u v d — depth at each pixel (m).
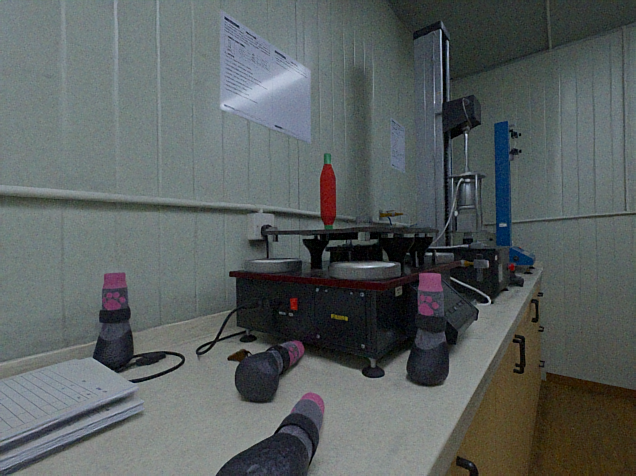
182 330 0.813
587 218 2.323
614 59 2.227
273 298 0.712
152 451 0.389
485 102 2.731
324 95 1.349
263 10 1.077
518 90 2.581
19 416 0.387
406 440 0.402
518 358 1.270
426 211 1.455
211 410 0.480
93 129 0.679
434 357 0.544
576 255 2.363
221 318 0.907
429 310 0.562
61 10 0.639
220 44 0.937
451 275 1.288
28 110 0.597
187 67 0.854
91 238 0.674
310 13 1.281
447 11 1.990
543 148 2.482
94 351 0.626
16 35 0.585
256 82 1.045
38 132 0.608
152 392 0.541
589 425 1.893
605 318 2.266
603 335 2.274
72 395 0.438
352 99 1.531
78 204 0.656
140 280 0.750
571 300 2.383
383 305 0.603
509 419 1.040
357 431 0.422
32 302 0.597
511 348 1.107
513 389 1.133
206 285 0.889
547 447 1.703
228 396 0.523
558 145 2.424
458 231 1.358
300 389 0.543
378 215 1.730
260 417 0.459
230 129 0.962
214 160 0.916
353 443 0.398
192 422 0.450
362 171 1.597
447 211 1.487
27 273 0.592
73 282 0.648
